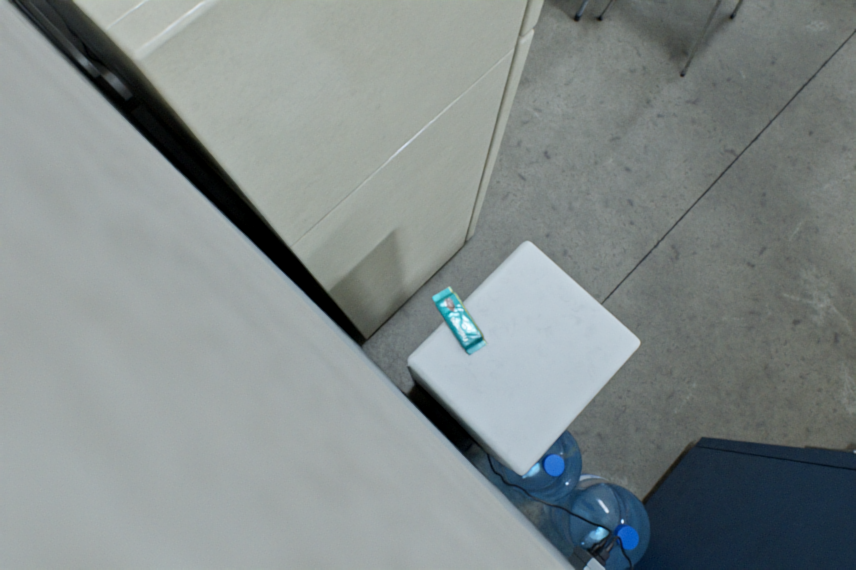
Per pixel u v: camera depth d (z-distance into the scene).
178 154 1.468
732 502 1.417
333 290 1.166
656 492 1.797
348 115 0.658
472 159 1.242
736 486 1.458
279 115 0.550
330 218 0.855
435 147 0.987
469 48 0.782
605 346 0.941
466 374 0.925
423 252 1.590
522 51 0.962
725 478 1.531
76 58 1.120
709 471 1.630
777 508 1.259
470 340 0.927
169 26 0.380
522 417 0.908
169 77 0.408
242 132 0.525
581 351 0.938
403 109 0.764
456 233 1.766
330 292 1.160
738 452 1.586
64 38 1.131
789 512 1.217
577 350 0.938
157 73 0.397
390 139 0.807
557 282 0.969
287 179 0.660
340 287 1.191
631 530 1.383
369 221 1.011
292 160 0.635
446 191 1.276
